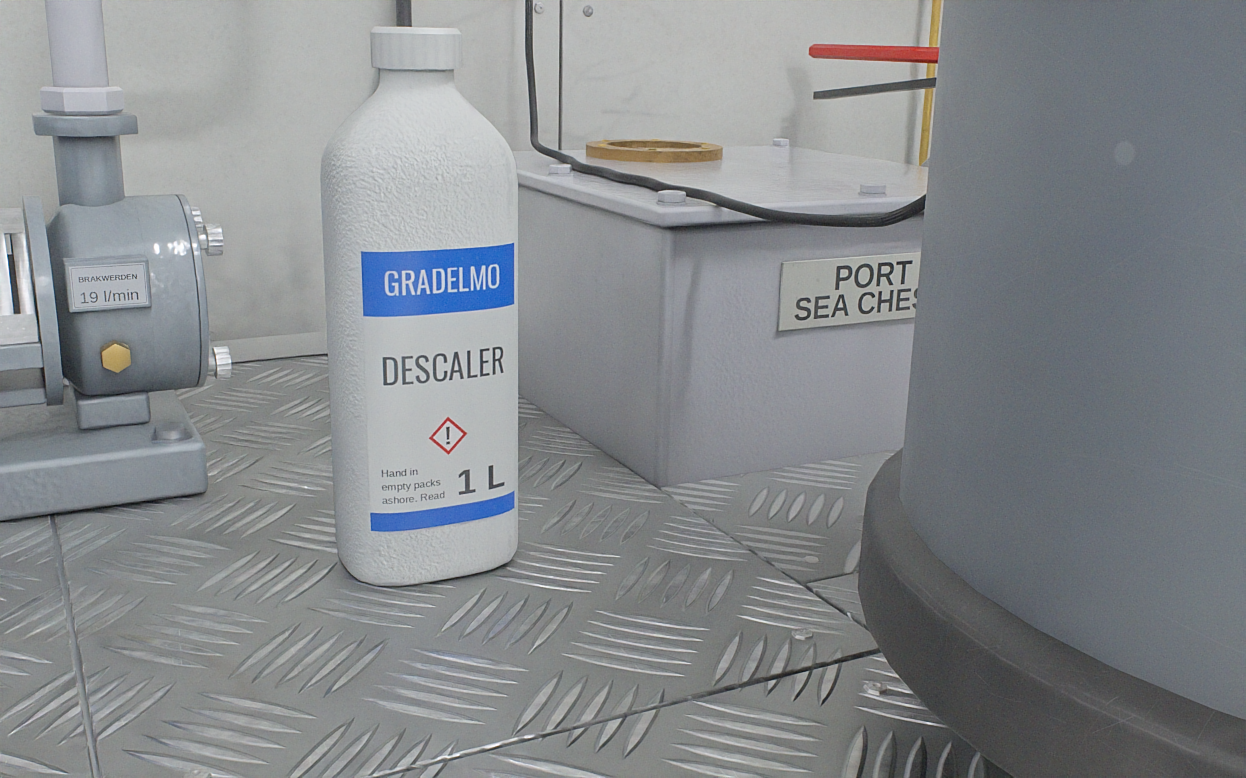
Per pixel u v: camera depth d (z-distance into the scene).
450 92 0.546
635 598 0.576
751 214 0.654
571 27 1.014
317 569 0.599
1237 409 0.295
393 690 0.491
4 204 0.858
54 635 0.529
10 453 0.656
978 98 0.363
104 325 0.660
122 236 0.668
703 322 0.704
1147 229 0.306
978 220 0.366
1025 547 0.354
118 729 0.459
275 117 0.926
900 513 0.438
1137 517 0.319
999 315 0.357
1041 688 0.338
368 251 0.534
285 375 0.932
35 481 0.645
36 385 0.678
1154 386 0.310
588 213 0.764
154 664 0.506
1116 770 0.322
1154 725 0.313
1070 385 0.332
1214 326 0.296
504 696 0.488
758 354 0.727
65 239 0.661
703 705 0.485
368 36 0.941
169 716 0.469
